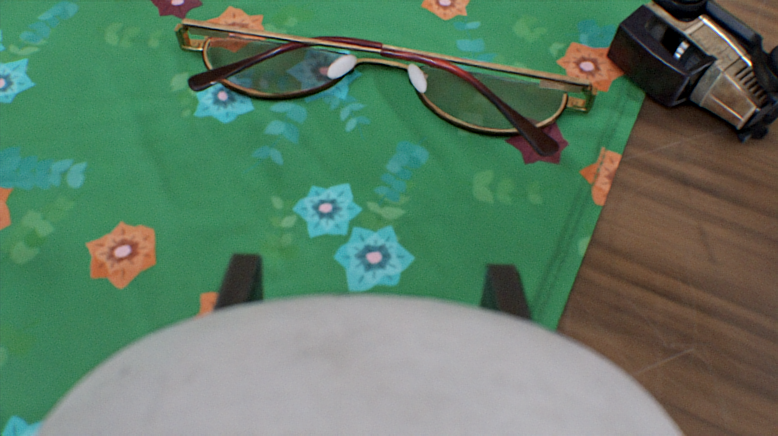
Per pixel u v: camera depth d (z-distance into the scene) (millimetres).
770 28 228
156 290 169
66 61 212
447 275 173
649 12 196
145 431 52
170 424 51
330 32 221
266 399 52
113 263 173
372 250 177
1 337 162
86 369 158
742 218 186
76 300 167
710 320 169
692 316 169
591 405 57
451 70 190
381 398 52
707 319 169
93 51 214
